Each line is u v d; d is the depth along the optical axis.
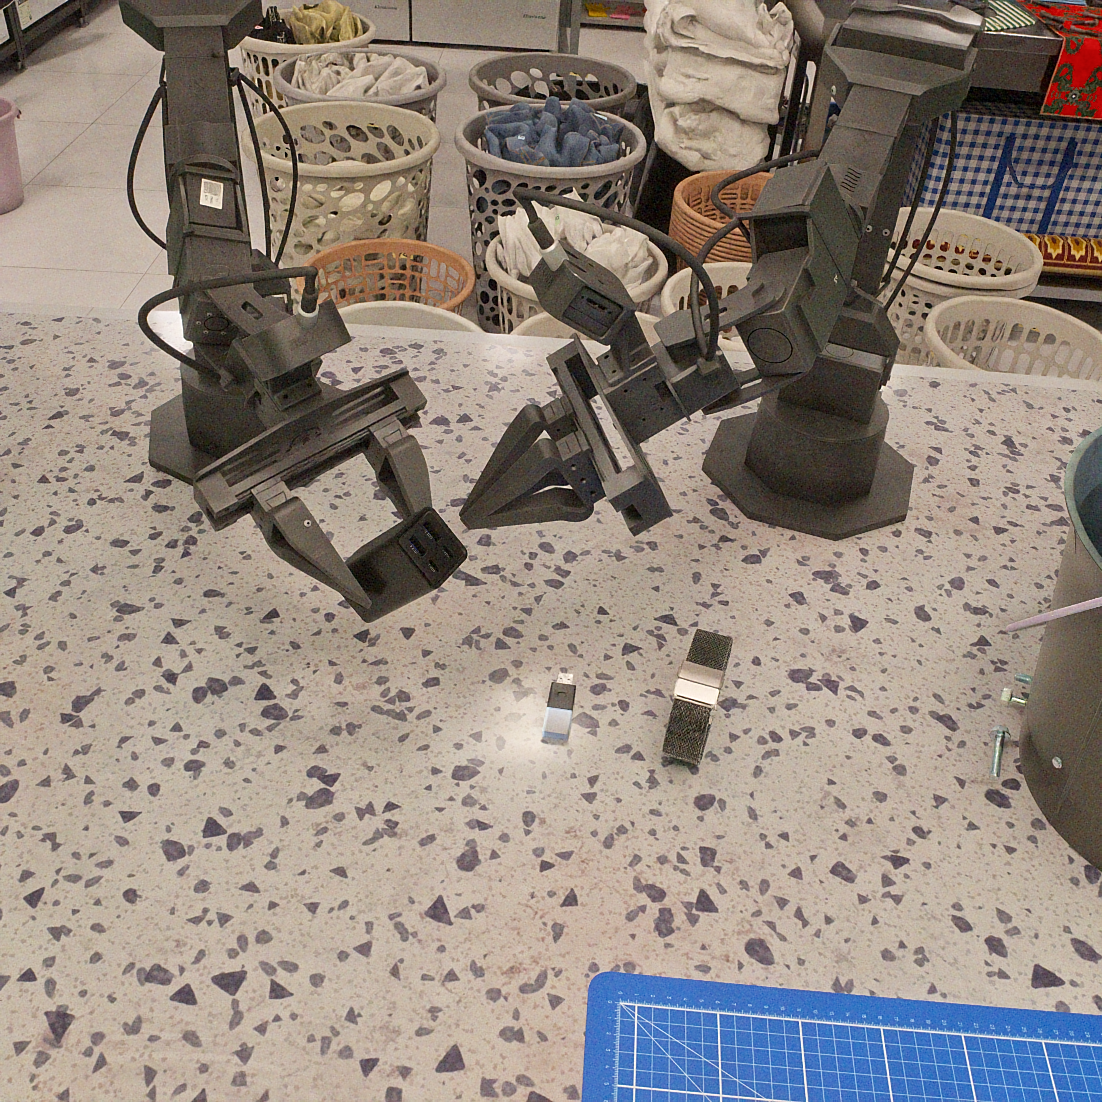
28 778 0.746
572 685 0.834
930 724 0.833
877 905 0.707
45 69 4.542
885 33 0.738
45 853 0.701
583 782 0.772
